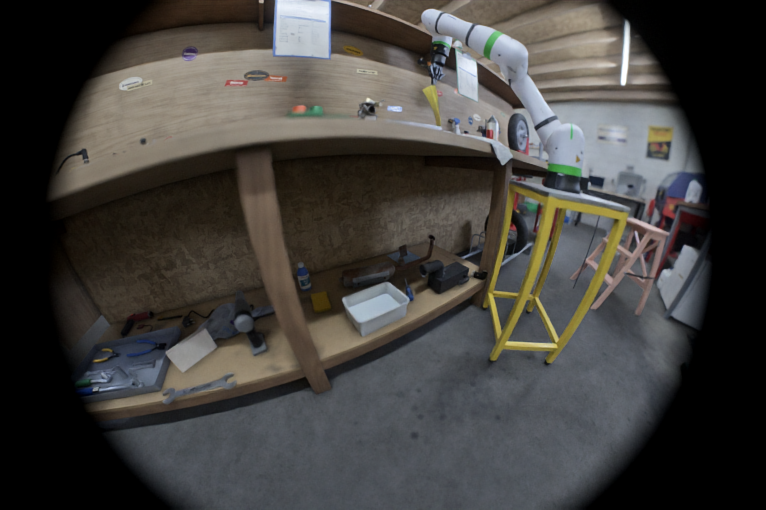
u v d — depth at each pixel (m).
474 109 1.296
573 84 1.577
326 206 1.014
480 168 0.887
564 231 2.314
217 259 0.794
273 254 0.395
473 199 1.638
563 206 0.411
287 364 0.544
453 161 1.027
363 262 1.212
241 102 0.616
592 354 0.576
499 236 0.904
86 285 0.381
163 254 0.627
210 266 0.782
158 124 0.448
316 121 0.315
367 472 0.368
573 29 0.767
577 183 0.461
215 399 0.411
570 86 1.645
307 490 0.301
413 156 1.173
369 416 0.553
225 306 0.759
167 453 0.259
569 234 2.188
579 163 0.434
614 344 0.567
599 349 0.583
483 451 0.384
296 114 0.296
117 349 0.385
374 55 0.803
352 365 0.772
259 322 0.715
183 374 0.414
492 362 0.710
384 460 0.403
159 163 0.196
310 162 0.889
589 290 0.462
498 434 0.423
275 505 0.242
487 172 1.632
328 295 0.909
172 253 0.653
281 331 0.681
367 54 0.785
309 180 0.920
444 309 0.853
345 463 0.392
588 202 0.372
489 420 0.479
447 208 1.492
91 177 0.123
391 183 1.163
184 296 0.734
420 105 1.061
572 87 1.789
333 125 0.333
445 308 0.854
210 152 0.251
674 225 0.674
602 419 0.312
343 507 0.266
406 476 0.351
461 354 0.786
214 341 0.581
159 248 0.608
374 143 0.506
